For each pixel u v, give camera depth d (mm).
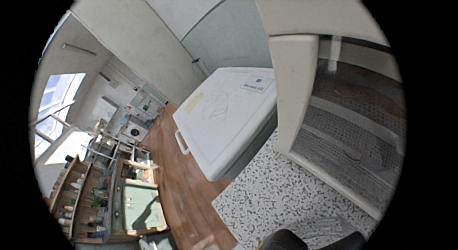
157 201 1204
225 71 568
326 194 96
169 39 719
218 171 256
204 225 799
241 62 554
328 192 95
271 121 319
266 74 358
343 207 65
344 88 50
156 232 818
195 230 796
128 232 508
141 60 673
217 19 362
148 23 534
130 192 952
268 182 165
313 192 111
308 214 96
